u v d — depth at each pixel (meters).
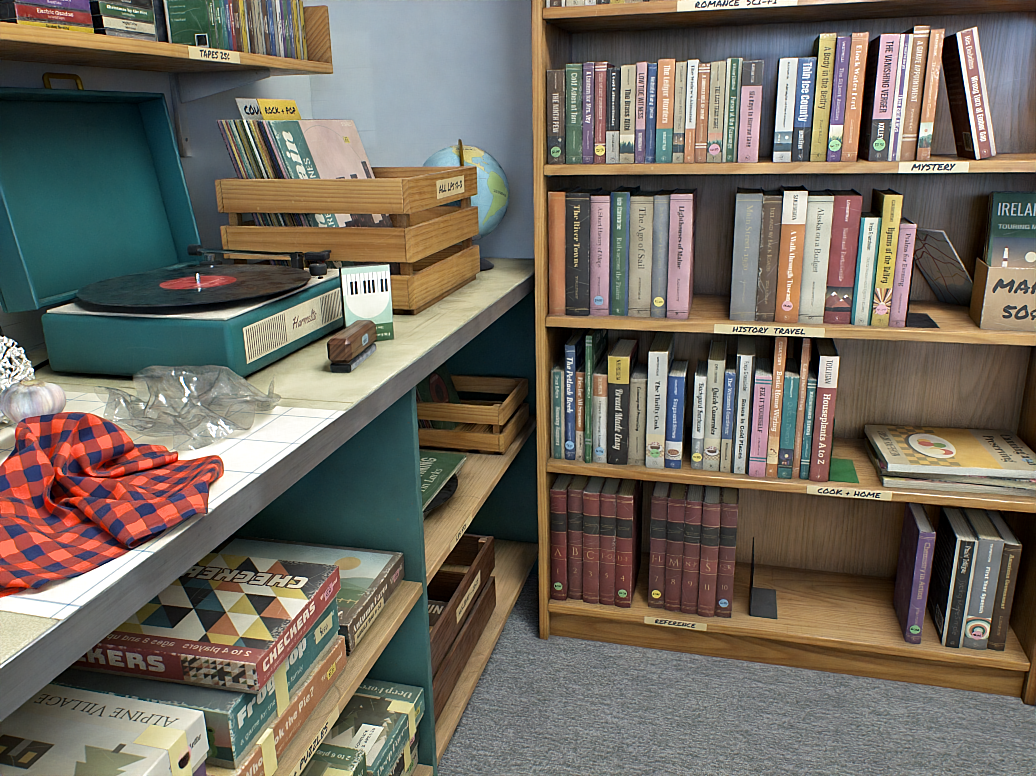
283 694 0.939
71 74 1.171
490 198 1.707
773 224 1.536
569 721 1.625
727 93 1.497
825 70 1.441
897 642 1.693
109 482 0.706
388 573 1.229
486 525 2.147
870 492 1.603
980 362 1.749
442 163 1.699
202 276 1.200
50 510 0.671
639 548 1.959
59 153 1.174
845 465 1.714
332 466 1.277
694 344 1.891
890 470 1.601
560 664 1.795
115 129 1.282
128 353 1.043
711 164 1.507
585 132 1.572
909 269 1.497
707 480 1.680
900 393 1.808
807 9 1.454
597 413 1.728
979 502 1.557
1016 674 1.649
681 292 1.612
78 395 1.002
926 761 1.505
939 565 1.732
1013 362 1.733
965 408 1.783
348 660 1.111
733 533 1.731
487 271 1.777
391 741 1.230
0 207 1.029
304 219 1.394
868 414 1.837
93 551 0.627
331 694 1.045
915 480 1.602
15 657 0.509
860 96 1.436
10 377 0.873
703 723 1.611
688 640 1.812
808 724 1.602
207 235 1.619
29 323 1.222
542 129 1.562
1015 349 1.725
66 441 0.713
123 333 1.036
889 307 1.526
